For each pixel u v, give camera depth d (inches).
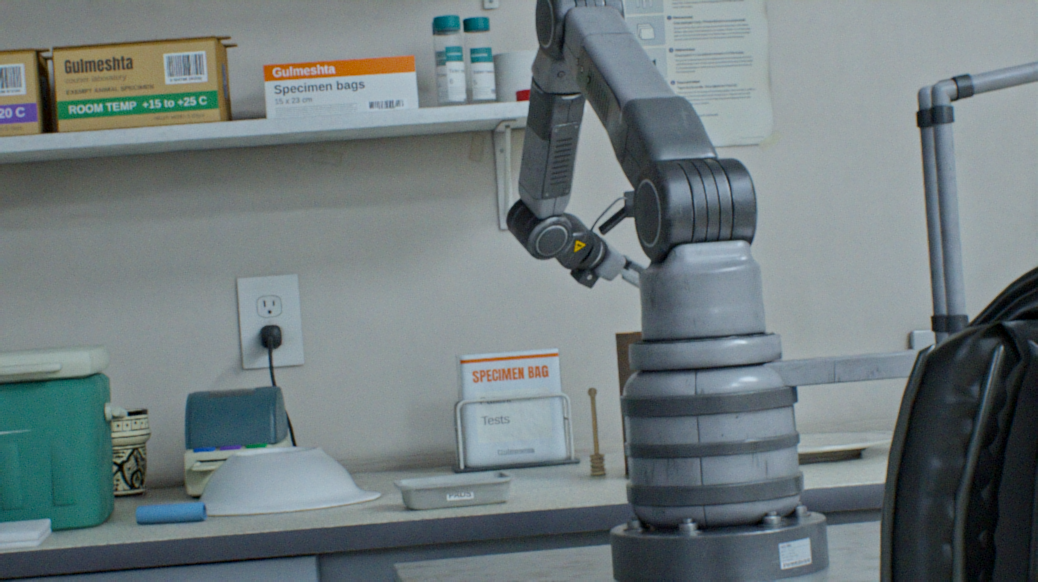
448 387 132.21
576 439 132.69
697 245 87.33
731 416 85.93
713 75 133.06
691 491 85.92
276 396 123.98
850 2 133.64
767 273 133.37
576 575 90.77
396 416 132.03
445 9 132.15
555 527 104.15
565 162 104.09
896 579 30.63
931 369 30.34
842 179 133.64
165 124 122.98
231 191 131.40
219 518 110.33
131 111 122.91
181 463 131.26
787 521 87.71
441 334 132.18
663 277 87.20
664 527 87.52
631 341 115.73
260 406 123.40
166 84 122.96
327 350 131.77
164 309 131.17
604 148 132.75
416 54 132.05
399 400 132.04
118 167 130.99
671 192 86.84
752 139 133.20
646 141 89.70
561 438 127.11
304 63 124.33
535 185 104.41
